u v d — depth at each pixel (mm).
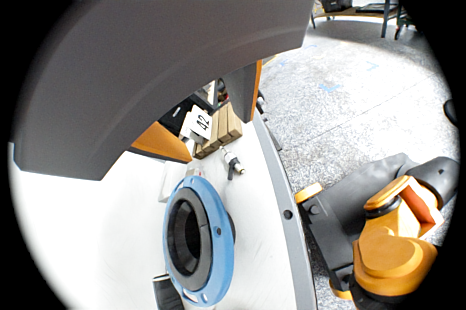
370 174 277
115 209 211
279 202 115
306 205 404
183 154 73
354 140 461
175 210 150
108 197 206
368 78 421
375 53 356
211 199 95
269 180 135
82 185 152
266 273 85
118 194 236
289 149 769
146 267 194
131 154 319
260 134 174
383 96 338
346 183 343
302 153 688
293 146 753
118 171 260
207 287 57
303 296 51
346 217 295
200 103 490
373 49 364
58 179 97
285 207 108
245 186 156
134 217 249
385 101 329
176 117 610
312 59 869
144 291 143
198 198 108
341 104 566
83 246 96
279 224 104
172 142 66
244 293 84
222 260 62
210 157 248
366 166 298
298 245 81
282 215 107
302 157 679
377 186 243
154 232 277
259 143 169
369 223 163
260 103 259
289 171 709
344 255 225
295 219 96
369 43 386
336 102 597
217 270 60
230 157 171
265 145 159
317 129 660
